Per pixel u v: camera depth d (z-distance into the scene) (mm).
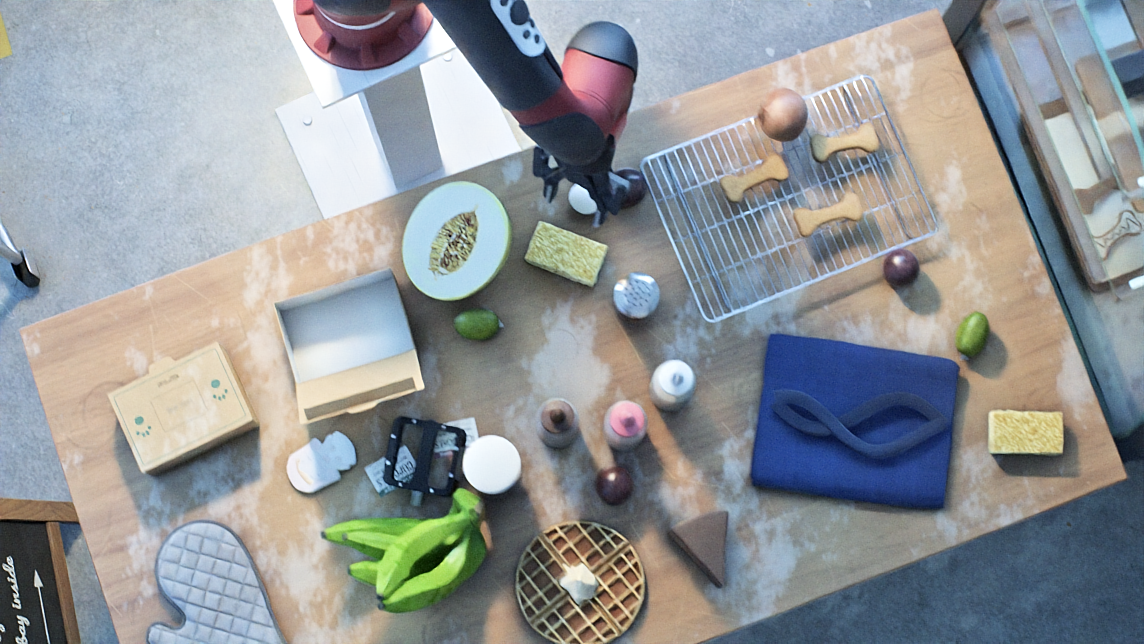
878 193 2697
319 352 2652
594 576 2586
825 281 2674
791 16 3681
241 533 2609
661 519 2616
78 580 3486
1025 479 2628
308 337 2655
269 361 2650
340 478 2623
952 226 2689
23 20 3671
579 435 2635
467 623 2590
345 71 2722
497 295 2668
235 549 2580
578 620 2580
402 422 2612
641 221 2687
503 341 2657
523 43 2124
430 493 2599
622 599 2586
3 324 3567
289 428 2634
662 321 2663
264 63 3658
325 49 2713
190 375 2576
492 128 3625
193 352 2652
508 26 2106
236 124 3637
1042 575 3499
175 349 2652
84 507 2613
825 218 2647
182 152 3627
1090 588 3495
